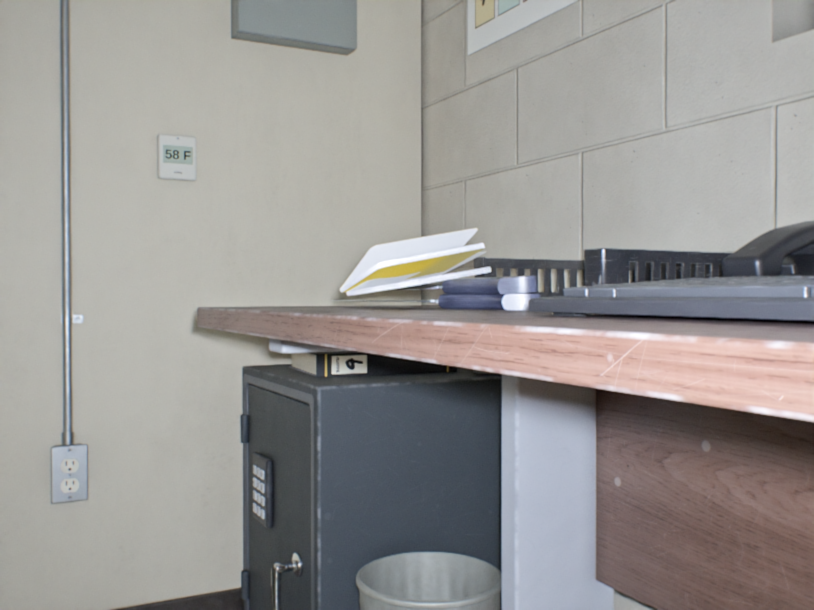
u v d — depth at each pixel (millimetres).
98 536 1672
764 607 925
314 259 1881
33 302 1610
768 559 920
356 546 1392
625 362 324
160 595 1731
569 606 1164
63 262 1617
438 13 1928
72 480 1601
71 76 1636
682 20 1252
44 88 1614
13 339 1594
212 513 1780
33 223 1608
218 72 1773
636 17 1340
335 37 1833
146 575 1717
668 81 1278
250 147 1808
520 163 1636
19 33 1592
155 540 1725
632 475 1114
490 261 1105
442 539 1471
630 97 1354
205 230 1764
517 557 1122
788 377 258
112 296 1678
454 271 1871
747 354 271
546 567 1144
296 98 1856
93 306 1661
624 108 1367
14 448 1598
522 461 1123
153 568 1724
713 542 990
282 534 1532
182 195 1741
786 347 258
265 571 1629
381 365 1559
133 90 1692
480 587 1367
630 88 1354
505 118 1682
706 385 287
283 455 1523
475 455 1501
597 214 1430
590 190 1446
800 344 255
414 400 1440
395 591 1397
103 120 1665
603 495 1167
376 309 809
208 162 1765
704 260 949
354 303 1929
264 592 1637
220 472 1787
